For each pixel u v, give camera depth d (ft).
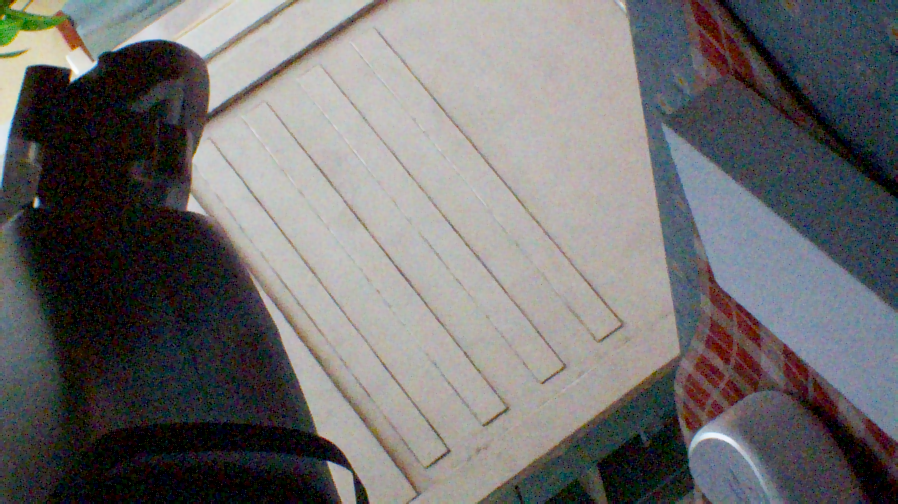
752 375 2.041
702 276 1.975
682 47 1.619
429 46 10.164
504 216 9.740
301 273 9.725
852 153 1.438
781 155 1.448
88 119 0.962
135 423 0.725
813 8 1.337
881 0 1.237
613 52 10.049
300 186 9.911
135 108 1.003
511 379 9.417
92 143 0.933
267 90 10.154
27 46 25.428
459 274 9.643
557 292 9.563
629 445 13.824
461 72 10.087
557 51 10.082
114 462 0.691
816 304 1.456
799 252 1.417
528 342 9.472
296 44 10.190
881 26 1.261
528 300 9.566
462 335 9.528
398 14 10.255
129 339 0.756
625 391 9.292
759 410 1.945
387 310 9.616
